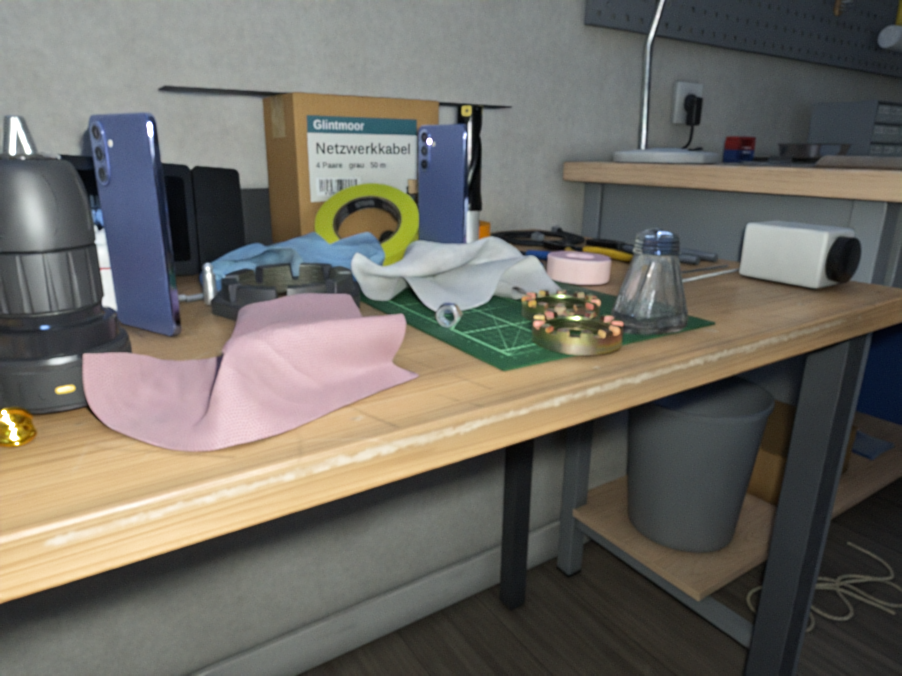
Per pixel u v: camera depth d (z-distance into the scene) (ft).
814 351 2.175
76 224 1.013
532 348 1.408
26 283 0.978
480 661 3.722
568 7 3.530
